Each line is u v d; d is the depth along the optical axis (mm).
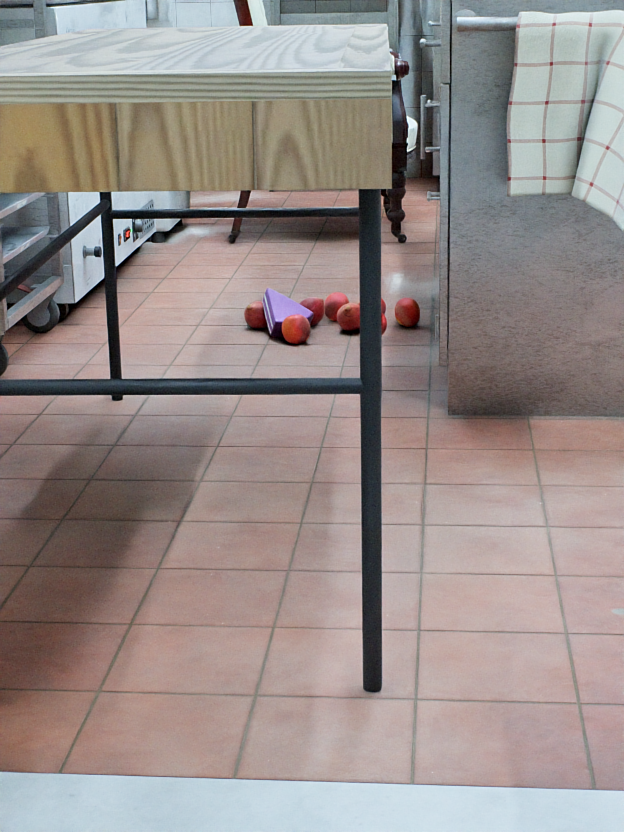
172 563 2256
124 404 3096
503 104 2793
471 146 2821
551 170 2742
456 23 2753
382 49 1994
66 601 2126
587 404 2950
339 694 1838
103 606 2107
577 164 2742
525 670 1892
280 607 2095
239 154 1609
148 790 1629
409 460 2711
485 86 2786
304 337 3552
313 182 1614
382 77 1579
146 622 2053
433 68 5657
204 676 1892
